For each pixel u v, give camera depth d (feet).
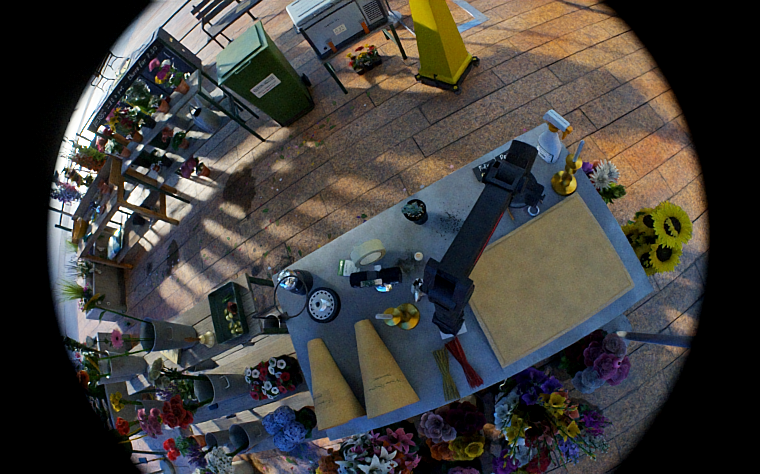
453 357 2.931
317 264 3.735
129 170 8.143
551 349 2.606
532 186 2.286
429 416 3.577
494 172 1.808
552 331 2.593
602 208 2.701
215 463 3.918
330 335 3.458
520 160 1.913
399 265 3.361
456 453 3.446
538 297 2.719
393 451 3.630
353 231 3.663
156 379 3.588
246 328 4.168
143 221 9.213
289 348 4.835
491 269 2.947
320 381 2.996
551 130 2.537
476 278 2.981
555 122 2.402
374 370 2.811
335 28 6.145
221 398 4.309
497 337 2.774
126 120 6.985
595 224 2.650
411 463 3.659
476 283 2.970
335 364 3.224
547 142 2.741
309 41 6.208
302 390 4.577
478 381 2.728
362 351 2.984
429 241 3.305
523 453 3.508
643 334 3.200
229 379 4.620
